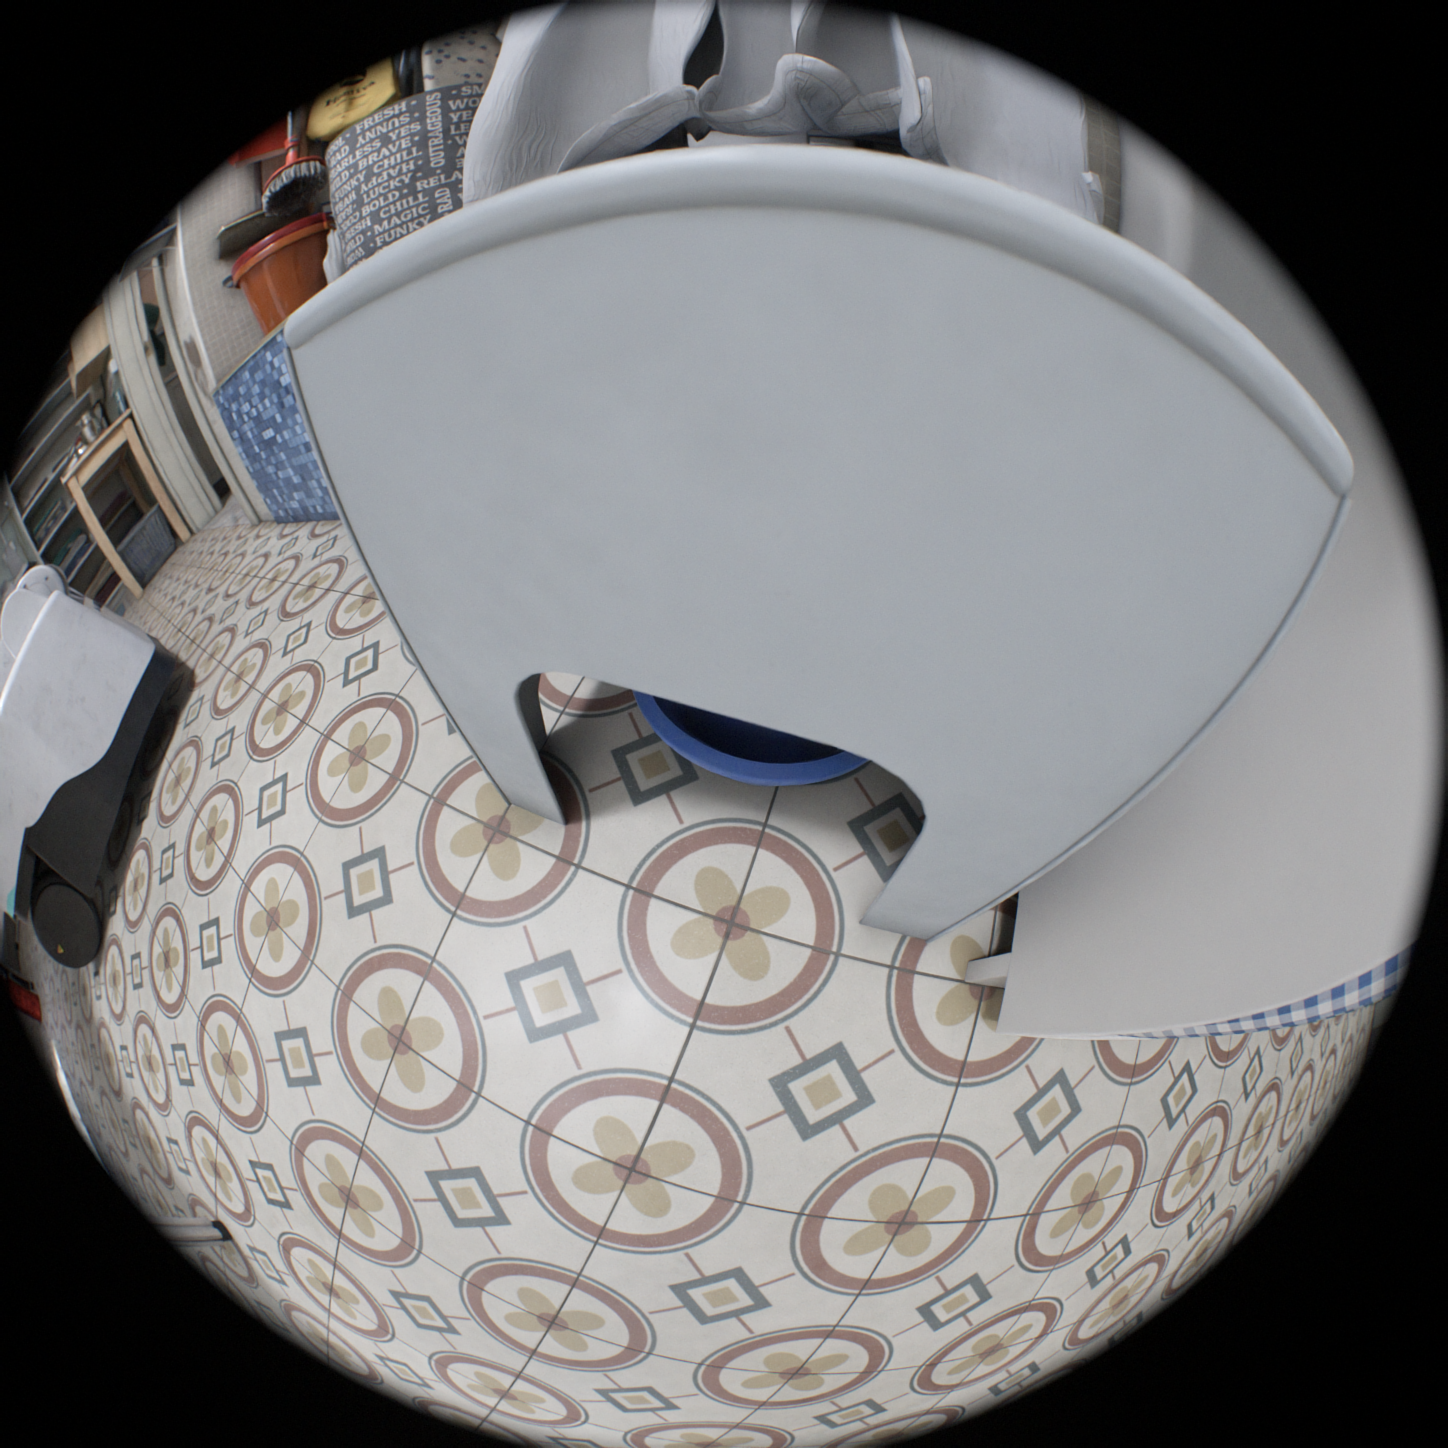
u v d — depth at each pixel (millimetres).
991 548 79
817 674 127
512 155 117
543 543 122
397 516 130
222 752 395
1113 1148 153
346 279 53
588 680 424
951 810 155
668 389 76
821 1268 151
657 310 62
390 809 356
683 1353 96
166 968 226
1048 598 80
